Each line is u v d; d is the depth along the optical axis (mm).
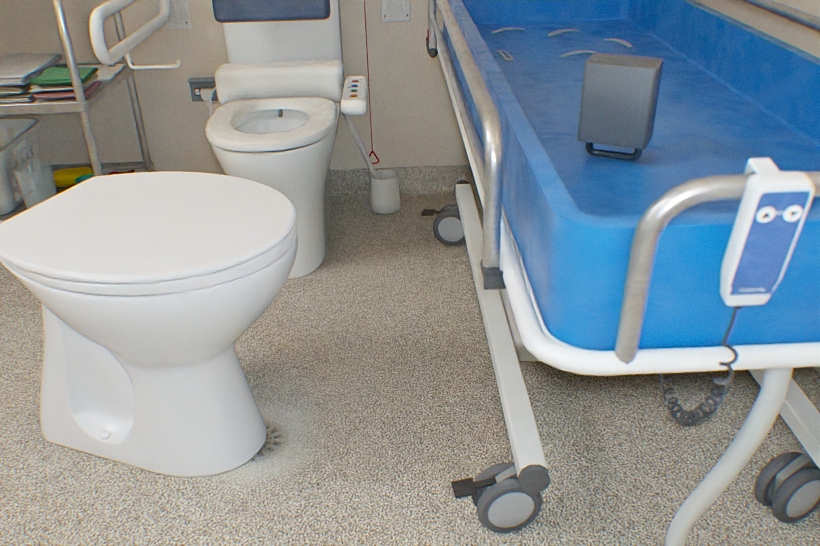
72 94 2197
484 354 1963
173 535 1461
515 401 1496
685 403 1770
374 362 1944
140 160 2826
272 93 2382
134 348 1382
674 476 1565
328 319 2130
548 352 883
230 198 1511
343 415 1762
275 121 2408
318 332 2073
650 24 2277
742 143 1426
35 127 2530
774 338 894
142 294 1258
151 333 1323
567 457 1622
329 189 2639
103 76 2389
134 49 2633
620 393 1808
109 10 1937
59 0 2030
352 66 2690
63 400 1642
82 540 1456
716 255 837
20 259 1312
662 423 1710
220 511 1512
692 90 1745
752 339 893
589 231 826
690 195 744
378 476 1586
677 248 831
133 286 1251
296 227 1439
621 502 1507
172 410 1541
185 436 1562
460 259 2425
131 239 1358
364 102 2187
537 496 1407
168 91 2707
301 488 1562
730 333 837
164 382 1515
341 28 2579
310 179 2161
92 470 1623
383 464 1617
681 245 830
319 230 2350
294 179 2114
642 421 1718
